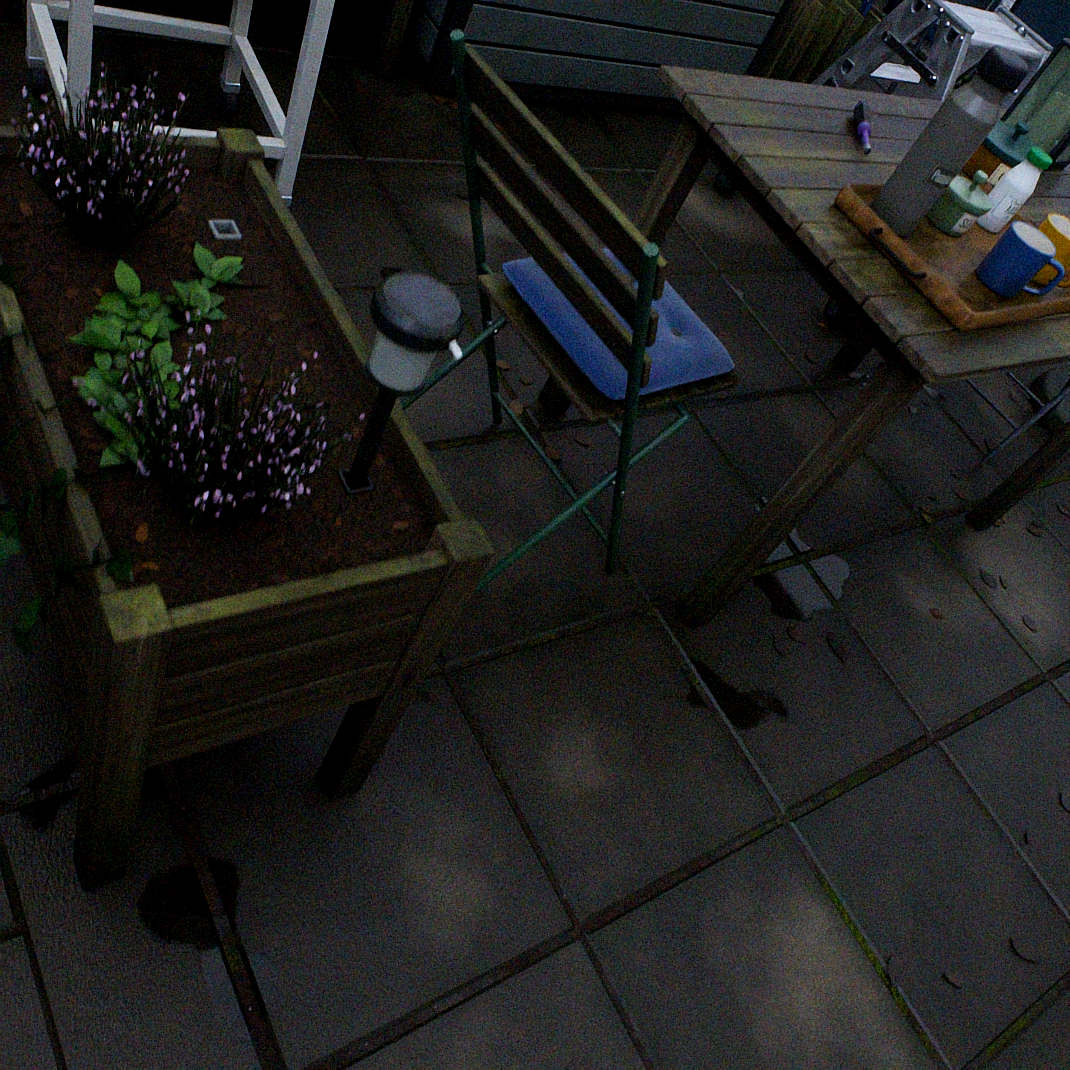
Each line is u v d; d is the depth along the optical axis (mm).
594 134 3034
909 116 1950
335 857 1363
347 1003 1254
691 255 2800
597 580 1880
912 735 1953
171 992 1187
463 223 2451
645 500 2076
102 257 1127
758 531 1707
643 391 1465
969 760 1973
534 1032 1323
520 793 1536
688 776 1680
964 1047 1566
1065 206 1980
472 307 2252
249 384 1094
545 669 1702
